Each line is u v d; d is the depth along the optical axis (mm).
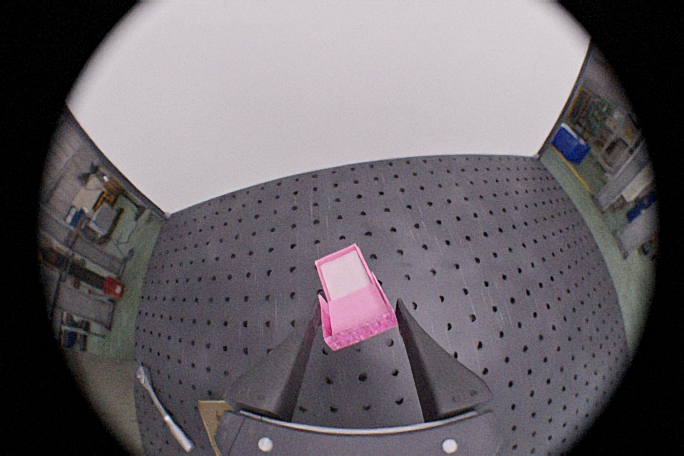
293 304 287
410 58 232
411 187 395
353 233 348
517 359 180
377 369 221
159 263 363
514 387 155
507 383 164
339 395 204
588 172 1438
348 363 231
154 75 137
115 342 801
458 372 70
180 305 294
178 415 153
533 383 144
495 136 388
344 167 454
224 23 125
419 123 365
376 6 146
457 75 253
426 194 381
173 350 236
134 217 1928
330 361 234
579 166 1525
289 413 65
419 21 165
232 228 391
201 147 320
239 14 121
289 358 90
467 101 305
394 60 238
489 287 259
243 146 354
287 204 407
